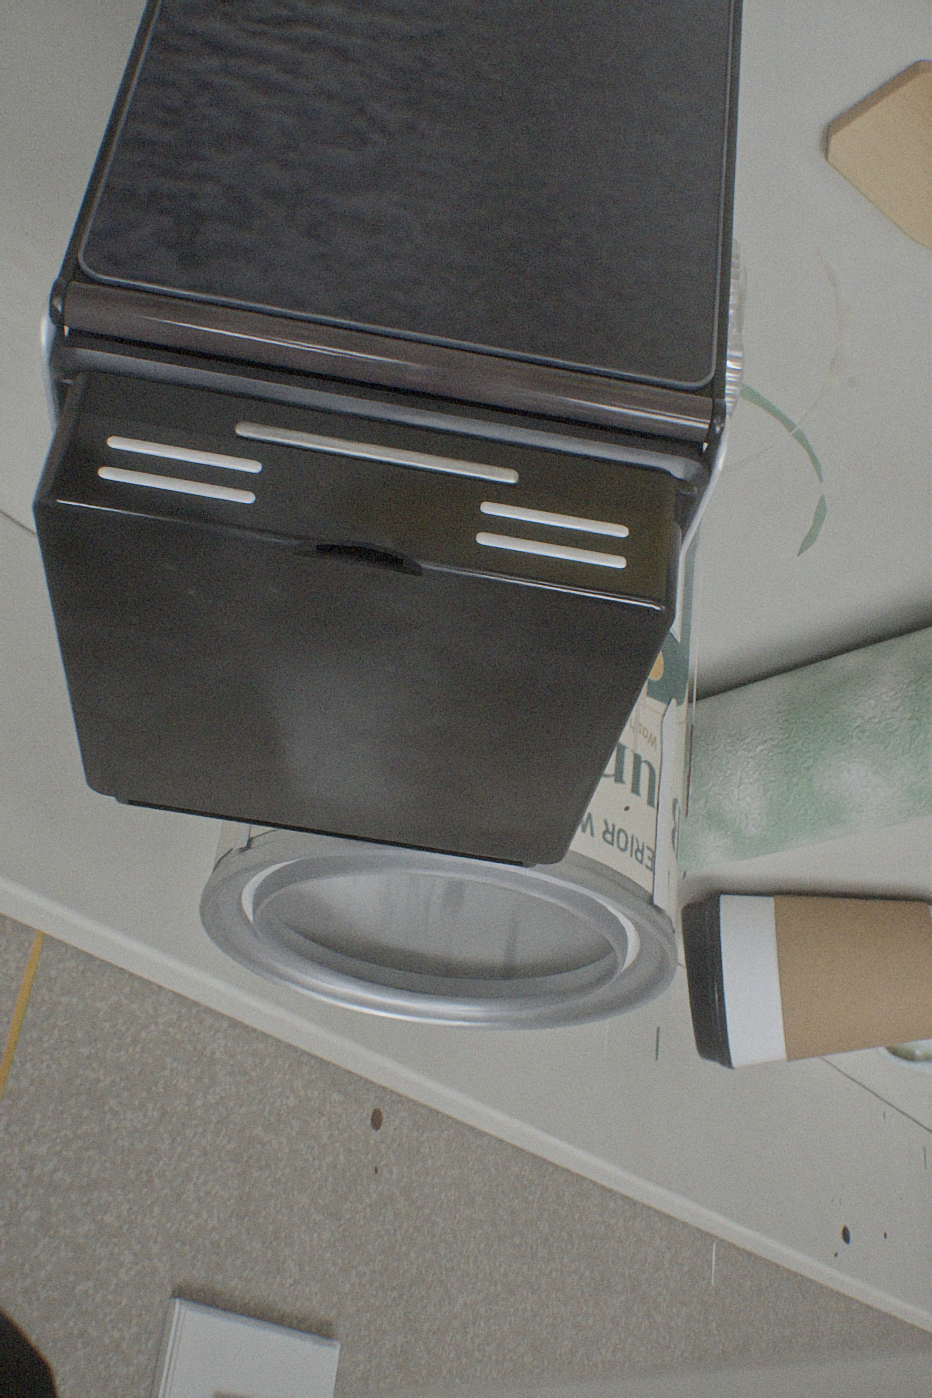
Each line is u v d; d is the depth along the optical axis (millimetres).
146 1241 443
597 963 372
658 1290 647
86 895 427
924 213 305
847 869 579
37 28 293
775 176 306
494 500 176
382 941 404
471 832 230
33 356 375
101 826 436
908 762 412
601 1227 624
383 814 227
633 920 334
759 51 282
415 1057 523
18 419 397
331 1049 502
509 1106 559
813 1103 752
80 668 199
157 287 179
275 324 178
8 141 318
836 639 446
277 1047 501
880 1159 800
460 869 317
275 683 197
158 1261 445
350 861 321
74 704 207
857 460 377
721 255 195
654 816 338
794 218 314
